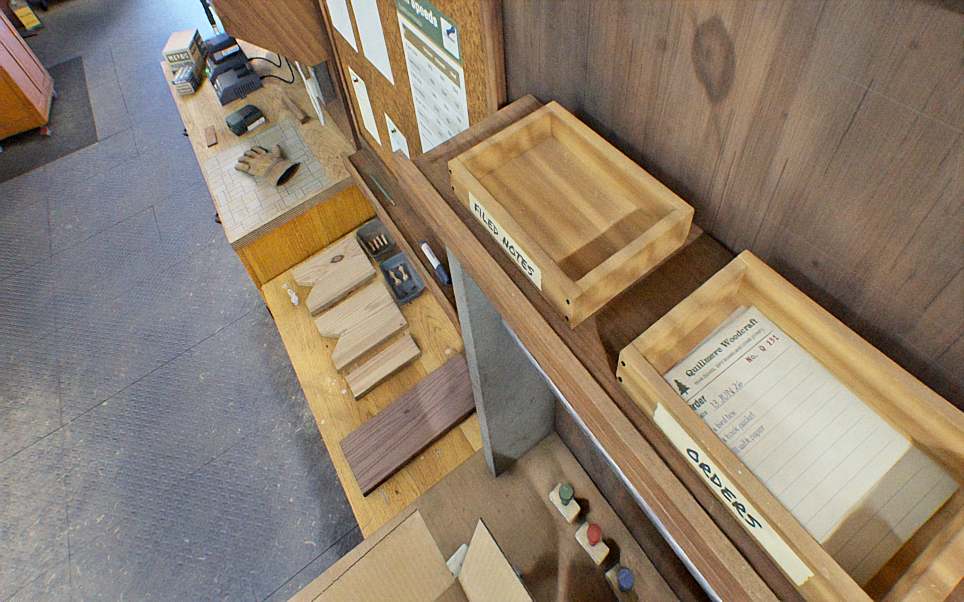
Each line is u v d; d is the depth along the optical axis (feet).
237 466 6.717
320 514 6.232
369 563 2.008
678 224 1.320
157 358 7.911
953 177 0.883
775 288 1.168
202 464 6.791
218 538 6.203
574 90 1.687
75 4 16.731
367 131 4.340
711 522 0.952
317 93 4.727
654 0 1.254
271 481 6.545
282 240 5.068
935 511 0.952
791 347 1.172
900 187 0.958
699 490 1.045
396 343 4.326
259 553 6.046
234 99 6.116
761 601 0.872
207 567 6.022
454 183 1.581
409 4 2.447
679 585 2.723
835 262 1.135
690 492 1.045
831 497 0.983
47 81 12.751
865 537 0.939
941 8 0.805
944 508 0.958
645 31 1.320
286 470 6.608
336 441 3.944
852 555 0.925
